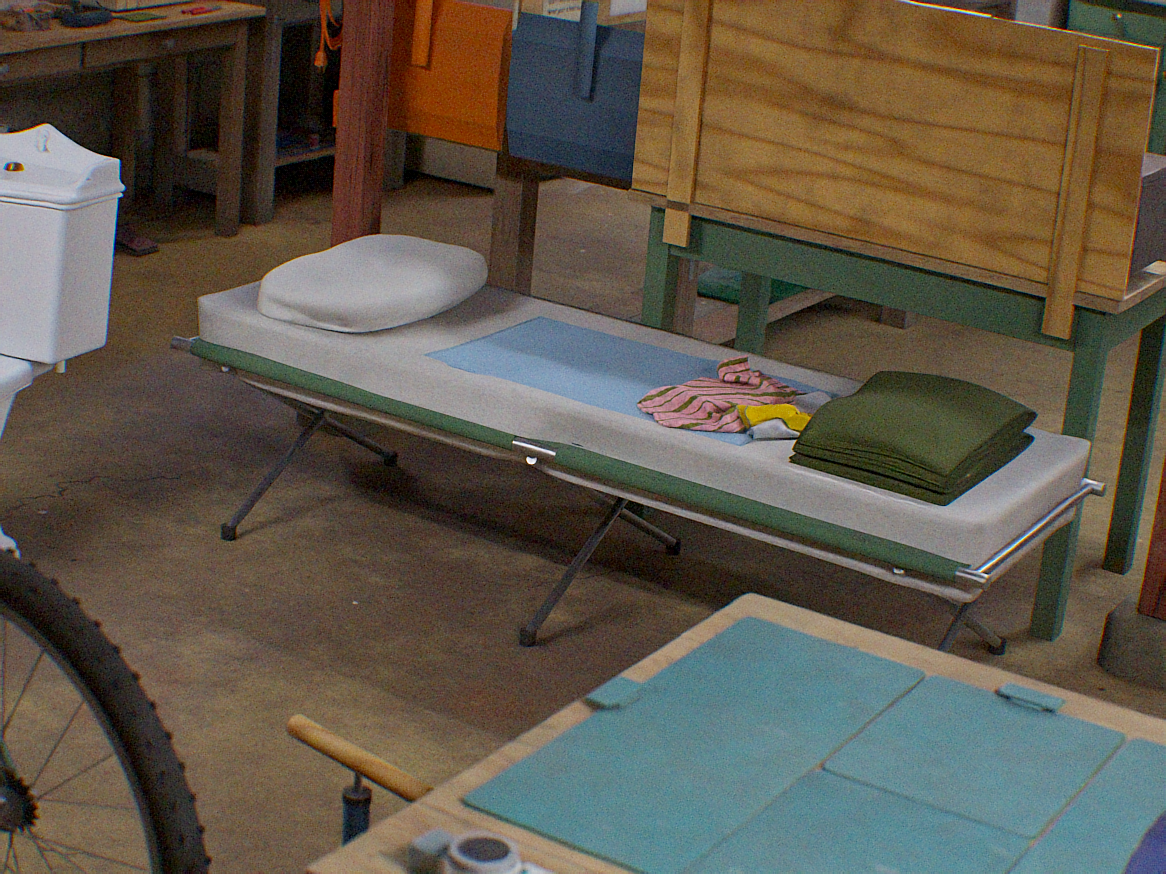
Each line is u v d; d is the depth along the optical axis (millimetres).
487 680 4205
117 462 5140
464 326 4715
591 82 5078
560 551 4853
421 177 8238
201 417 5490
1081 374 4413
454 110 5311
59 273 4355
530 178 5663
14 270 4381
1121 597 4854
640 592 4673
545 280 6985
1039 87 4292
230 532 4743
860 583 4817
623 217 7887
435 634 4384
